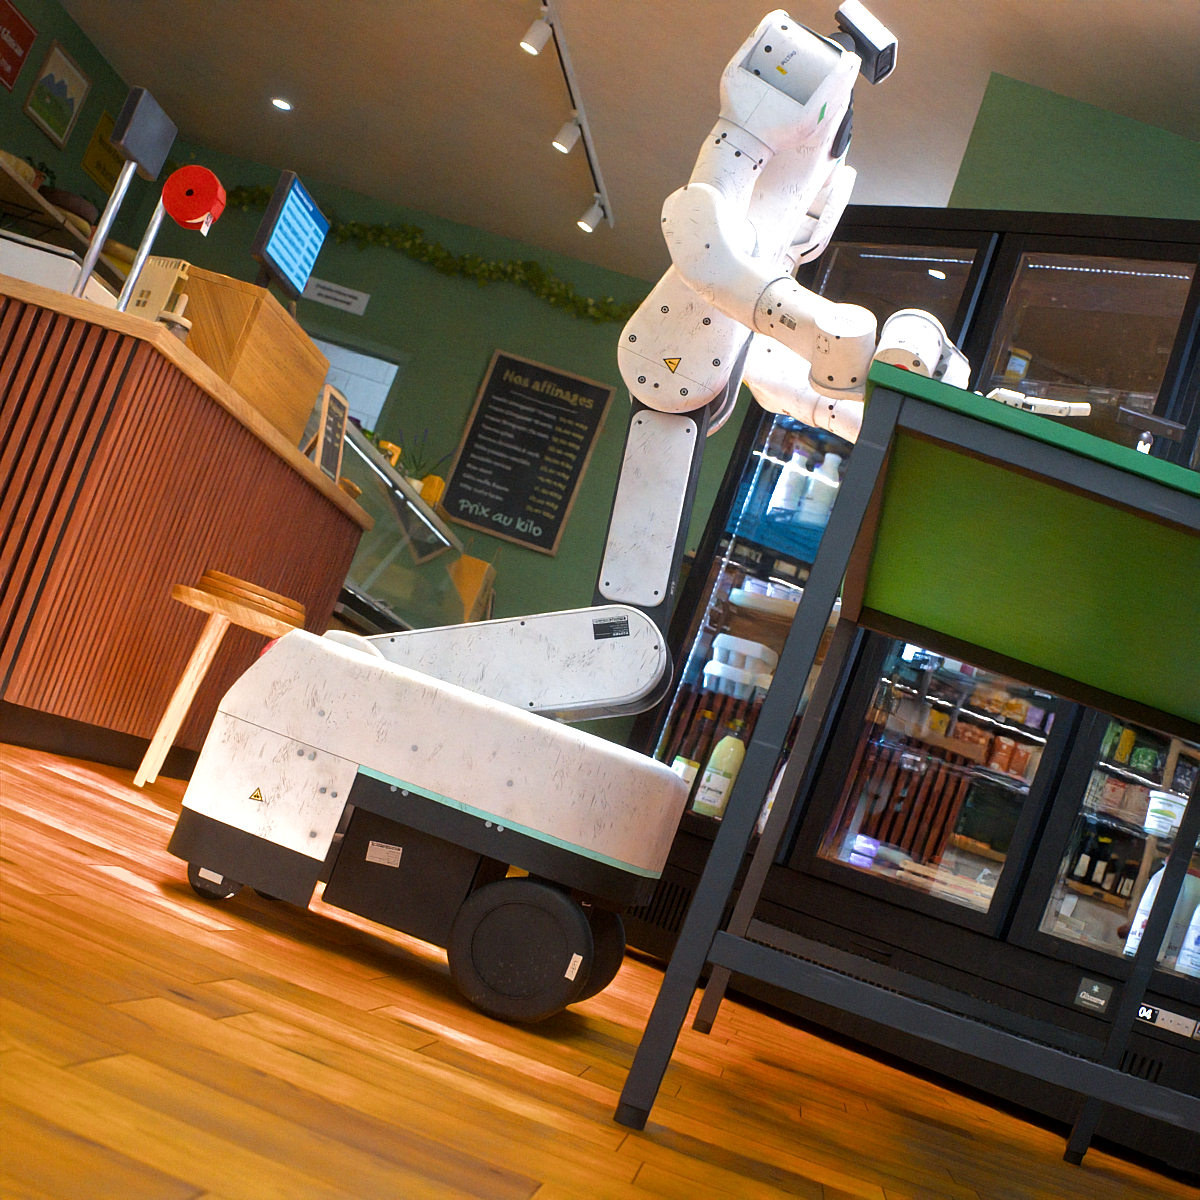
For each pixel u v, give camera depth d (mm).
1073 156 5535
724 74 2492
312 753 2448
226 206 9471
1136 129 5526
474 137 7968
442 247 9322
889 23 5537
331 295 9347
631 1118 1898
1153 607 2499
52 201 8177
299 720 2455
